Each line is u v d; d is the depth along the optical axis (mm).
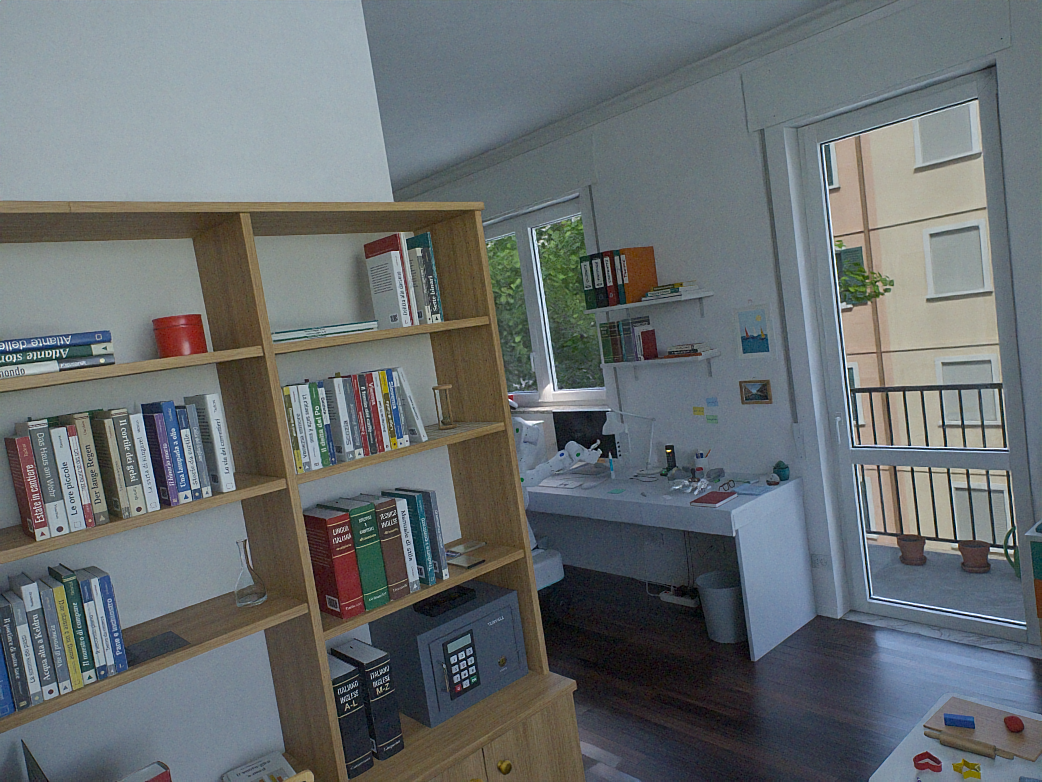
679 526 3828
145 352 1792
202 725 1853
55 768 1652
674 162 4294
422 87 3773
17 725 1365
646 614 4430
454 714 2040
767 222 3943
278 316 2010
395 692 1907
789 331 3954
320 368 2084
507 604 2175
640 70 4021
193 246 1872
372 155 2240
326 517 1825
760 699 3343
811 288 3941
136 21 1825
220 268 1774
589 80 4059
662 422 4667
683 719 3271
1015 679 3227
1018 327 3204
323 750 1801
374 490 2184
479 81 3809
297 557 1729
